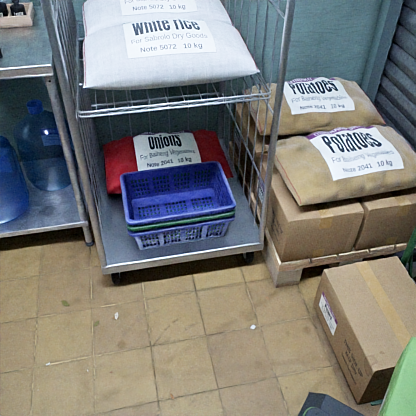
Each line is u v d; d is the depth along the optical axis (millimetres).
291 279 1817
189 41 1310
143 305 1771
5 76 1403
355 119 1915
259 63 2135
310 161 1635
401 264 1636
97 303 1775
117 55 1279
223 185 1783
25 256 1943
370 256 1823
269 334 1684
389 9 1891
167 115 2219
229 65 1325
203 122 2288
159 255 1737
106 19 1498
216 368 1587
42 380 1550
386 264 1636
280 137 1960
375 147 1663
